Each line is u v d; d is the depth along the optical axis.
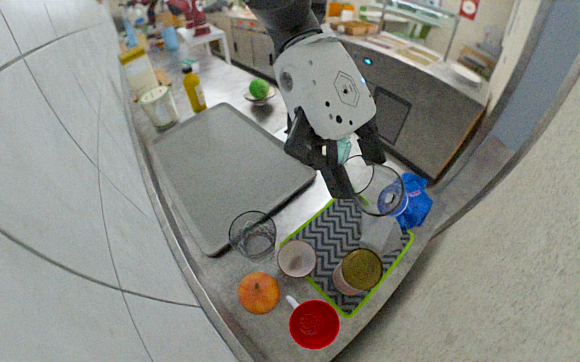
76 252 0.107
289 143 0.182
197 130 0.702
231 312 0.363
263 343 0.325
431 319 0.236
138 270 0.196
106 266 0.139
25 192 0.071
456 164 1.213
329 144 0.195
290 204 0.523
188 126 0.720
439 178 1.580
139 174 0.477
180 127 0.715
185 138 0.677
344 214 0.497
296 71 0.172
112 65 0.859
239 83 0.940
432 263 0.429
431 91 1.173
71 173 0.152
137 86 0.705
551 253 0.086
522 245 0.146
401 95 1.387
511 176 0.279
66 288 0.075
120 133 0.474
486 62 2.065
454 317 0.187
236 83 0.942
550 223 0.108
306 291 0.391
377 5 4.032
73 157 0.169
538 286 0.082
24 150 0.079
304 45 0.171
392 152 1.820
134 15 5.291
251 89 0.716
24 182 0.072
